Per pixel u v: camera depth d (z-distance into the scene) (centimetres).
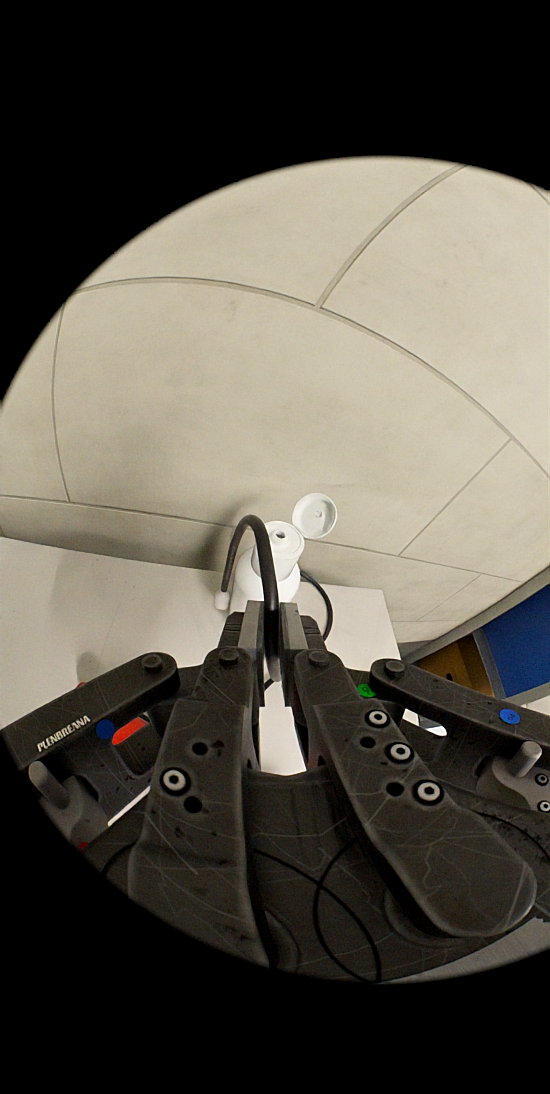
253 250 5.3
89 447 11.1
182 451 17.4
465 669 92.4
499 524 40.6
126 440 13.4
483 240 6.1
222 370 13.1
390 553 40.5
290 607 9.0
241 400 16.0
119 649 13.7
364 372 17.0
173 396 12.9
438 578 52.1
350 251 7.4
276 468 22.9
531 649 69.7
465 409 21.6
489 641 83.6
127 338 6.2
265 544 9.1
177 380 11.9
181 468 18.8
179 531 24.9
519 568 59.2
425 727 92.7
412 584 51.5
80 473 12.2
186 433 16.2
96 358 5.4
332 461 24.1
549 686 57.1
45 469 8.2
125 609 15.8
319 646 7.5
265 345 12.7
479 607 77.1
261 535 9.2
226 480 22.0
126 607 16.0
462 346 15.7
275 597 8.7
